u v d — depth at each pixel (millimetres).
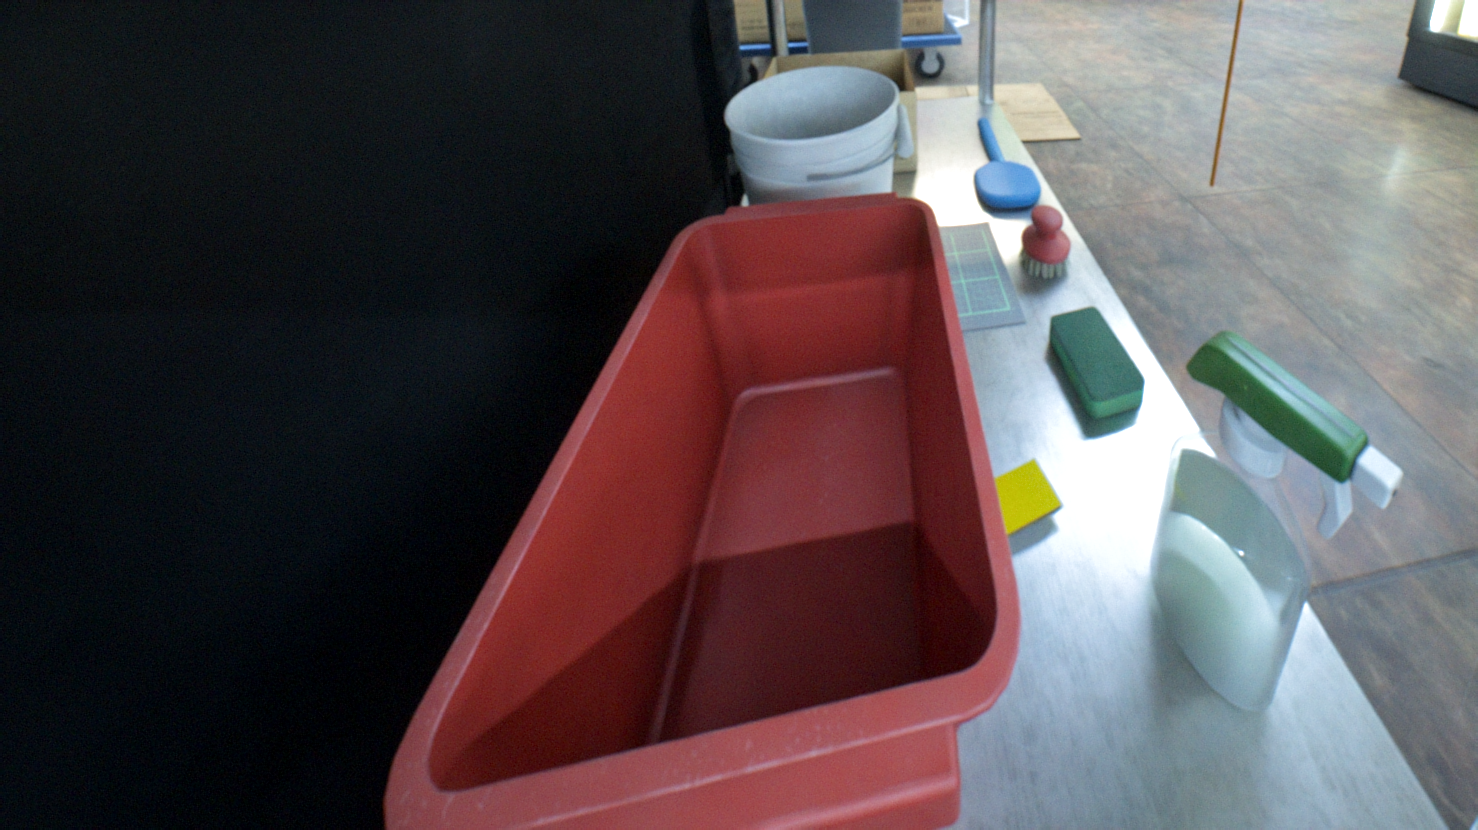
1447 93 1591
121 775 202
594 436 294
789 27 1702
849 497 403
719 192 1010
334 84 294
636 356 347
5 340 180
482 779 196
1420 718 417
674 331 400
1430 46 1634
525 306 442
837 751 181
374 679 301
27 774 180
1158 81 1791
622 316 605
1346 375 709
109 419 203
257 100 257
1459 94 1559
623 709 276
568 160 513
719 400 452
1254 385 267
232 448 241
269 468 255
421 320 342
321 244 283
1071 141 1374
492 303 405
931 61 1813
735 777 175
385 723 306
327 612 278
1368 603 484
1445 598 487
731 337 480
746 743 182
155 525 214
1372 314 809
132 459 209
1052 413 470
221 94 243
